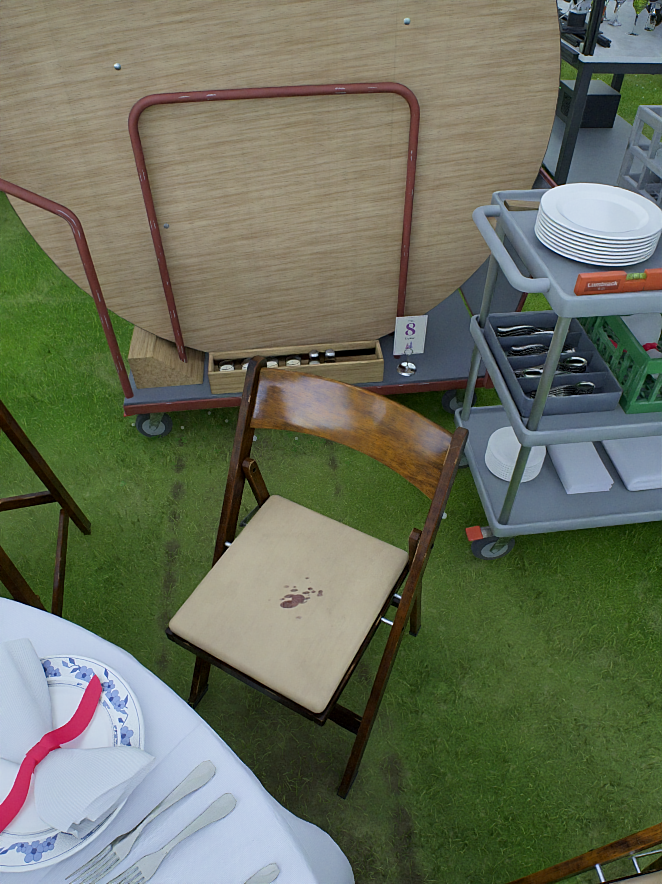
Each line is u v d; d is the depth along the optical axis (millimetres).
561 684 1546
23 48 1382
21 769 684
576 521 1636
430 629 1660
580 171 3193
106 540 1863
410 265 1910
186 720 758
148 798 694
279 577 1241
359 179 1700
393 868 1258
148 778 710
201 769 714
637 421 1423
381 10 1410
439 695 1533
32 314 2729
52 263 3042
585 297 1122
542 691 1535
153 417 2088
